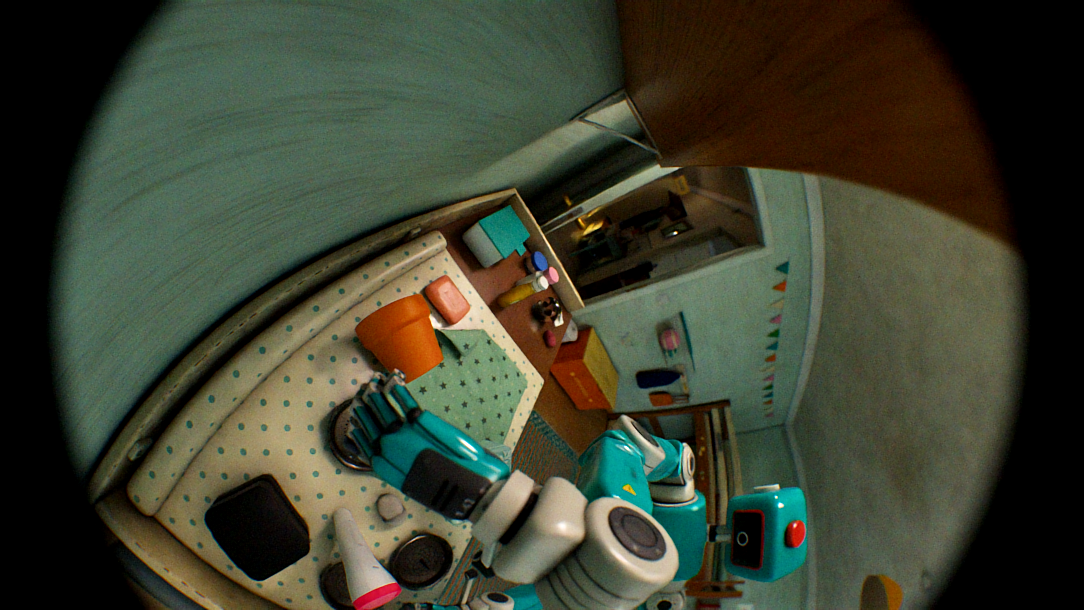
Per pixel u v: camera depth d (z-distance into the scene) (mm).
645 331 1965
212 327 99
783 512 147
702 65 64
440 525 271
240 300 128
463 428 376
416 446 89
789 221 968
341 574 123
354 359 266
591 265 3446
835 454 767
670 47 76
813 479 1023
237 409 119
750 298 1392
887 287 350
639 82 185
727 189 2326
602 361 2100
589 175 1392
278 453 144
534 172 647
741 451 2057
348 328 270
